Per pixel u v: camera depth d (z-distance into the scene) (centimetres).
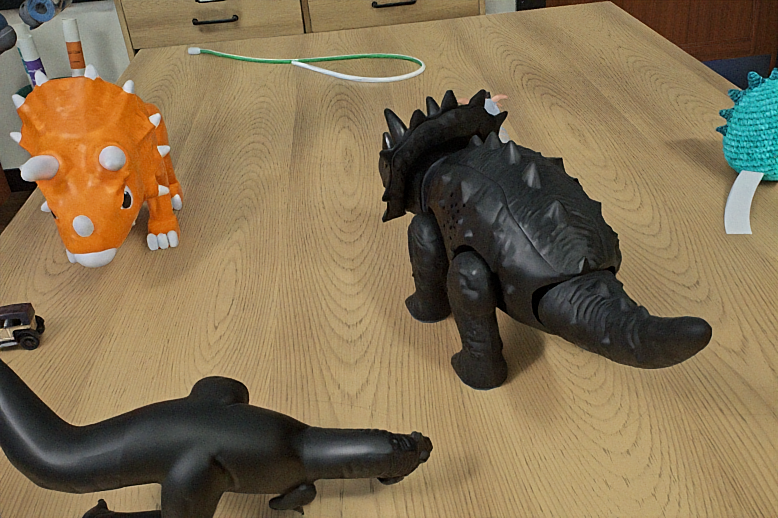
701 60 313.7
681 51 114.4
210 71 125.9
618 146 87.0
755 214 71.2
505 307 51.9
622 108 96.9
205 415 39.9
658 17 305.0
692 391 51.5
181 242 75.7
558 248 47.0
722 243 67.3
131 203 65.4
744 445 47.1
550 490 45.2
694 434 48.2
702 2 303.6
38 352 61.6
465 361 53.1
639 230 70.4
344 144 94.5
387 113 62.1
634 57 114.0
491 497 45.1
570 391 52.4
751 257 65.0
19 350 62.0
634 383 52.6
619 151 85.8
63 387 57.4
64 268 73.0
